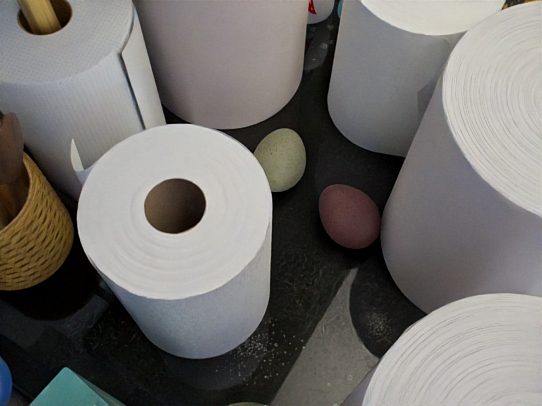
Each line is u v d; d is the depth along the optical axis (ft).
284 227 2.154
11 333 1.986
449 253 1.615
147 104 1.841
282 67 2.141
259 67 2.050
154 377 1.922
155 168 1.507
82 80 1.548
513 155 1.320
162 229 1.676
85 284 2.060
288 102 2.396
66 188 2.059
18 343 1.971
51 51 1.564
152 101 1.888
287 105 2.390
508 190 1.283
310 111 2.377
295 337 1.978
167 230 1.714
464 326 1.151
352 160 2.278
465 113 1.370
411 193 1.680
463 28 1.709
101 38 1.584
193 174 1.500
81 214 1.451
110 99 1.673
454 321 1.156
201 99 2.175
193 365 1.939
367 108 2.087
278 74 2.156
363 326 1.995
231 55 1.951
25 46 1.571
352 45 1.920
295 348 1.962
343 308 2.022
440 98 1.400
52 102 1.586
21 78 1.526
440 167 1.444
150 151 1.529
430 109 1.498
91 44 1.575
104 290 2.050
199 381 1.916
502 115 1.367
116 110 1.727
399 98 1.974
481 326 1.151
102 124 1.733
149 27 1.955
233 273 1.384
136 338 1.977
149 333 1.787
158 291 1.365
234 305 1.563
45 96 1.561
